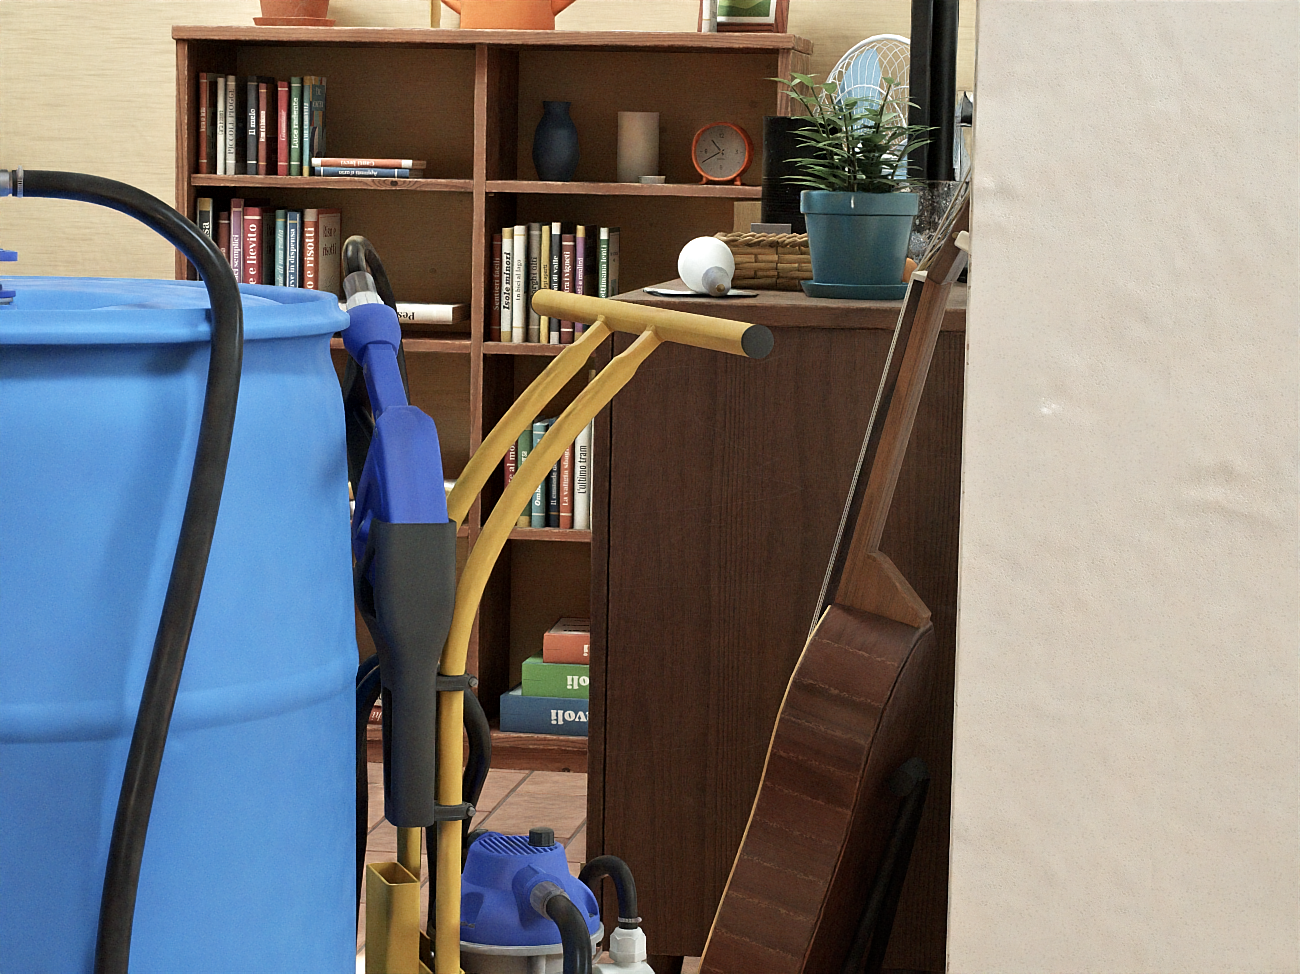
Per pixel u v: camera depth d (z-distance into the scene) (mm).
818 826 2865
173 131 5297
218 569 2007
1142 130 1517
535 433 4979
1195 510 1533
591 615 3258
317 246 5017
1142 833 1554
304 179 4975
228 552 2013
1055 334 1534
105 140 5317
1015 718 1557
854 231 3289
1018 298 1535
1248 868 1547
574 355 2360
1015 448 1543
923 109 3652
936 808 3222
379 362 2297
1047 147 1525
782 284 3477
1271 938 1549
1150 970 1560
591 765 3275
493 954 2275
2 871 1948
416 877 2365
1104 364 1532
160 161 5306
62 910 1962
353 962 2208
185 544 1953
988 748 1561
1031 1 1519
